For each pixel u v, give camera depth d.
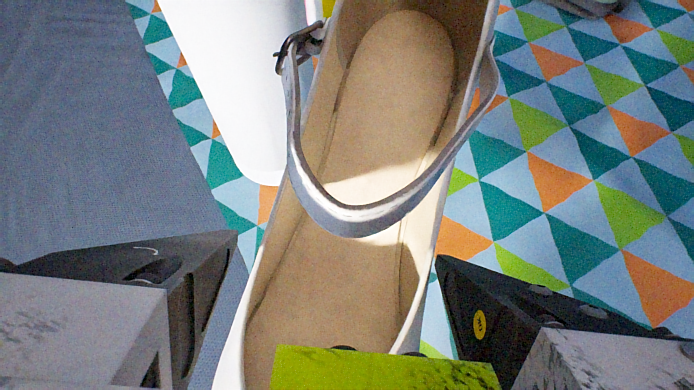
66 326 0.060
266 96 0.215
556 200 0.289
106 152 0.325
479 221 0.283
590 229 0.277
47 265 0.078
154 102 0.352
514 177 0.300
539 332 0.077
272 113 0.227
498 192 0.294
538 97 0.335
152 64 0.376
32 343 0.056
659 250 0.265
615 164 0.301
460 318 0.117
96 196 0.304
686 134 0.316
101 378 0.053
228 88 0.208
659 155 0.306
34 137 0.335
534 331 0.079
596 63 0.359
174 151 0.323
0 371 0.052
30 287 0.066
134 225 0.290
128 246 0.098
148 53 0.381
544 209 0.285
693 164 0.302
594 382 0.066
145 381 0.068
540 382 0.075
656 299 0.252
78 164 0.320
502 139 0.318
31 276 0.068
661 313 0.247
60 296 0.065
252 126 0.233
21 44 0.397
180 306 0.083
